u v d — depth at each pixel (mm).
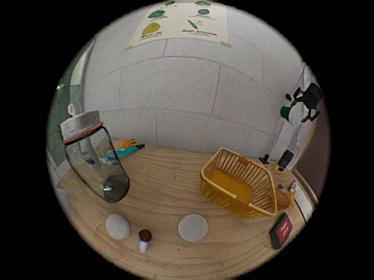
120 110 232
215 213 107
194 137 286
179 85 198
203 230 71
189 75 180
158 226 74
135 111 239
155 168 199
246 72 147
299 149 280
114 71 134
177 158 256
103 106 211
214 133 274
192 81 190
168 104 230
